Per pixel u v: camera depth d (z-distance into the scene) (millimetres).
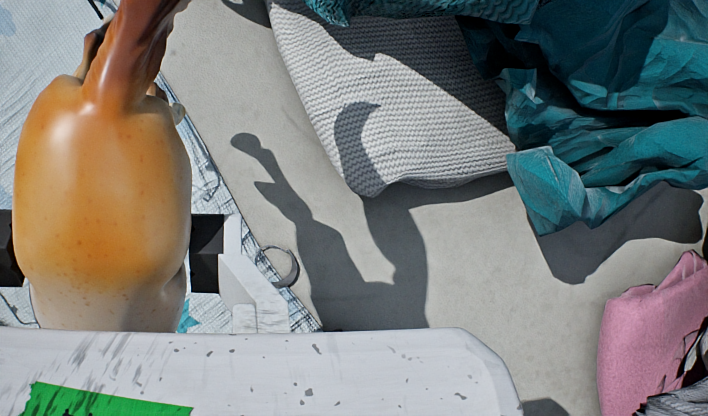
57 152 120
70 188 120
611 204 277
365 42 289
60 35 276
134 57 125
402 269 310
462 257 316
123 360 106
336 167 288
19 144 124
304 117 301
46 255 122
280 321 131
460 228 316
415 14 239
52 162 120
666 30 275
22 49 272
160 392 103
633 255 337
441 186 310
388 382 115
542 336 325
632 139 269
